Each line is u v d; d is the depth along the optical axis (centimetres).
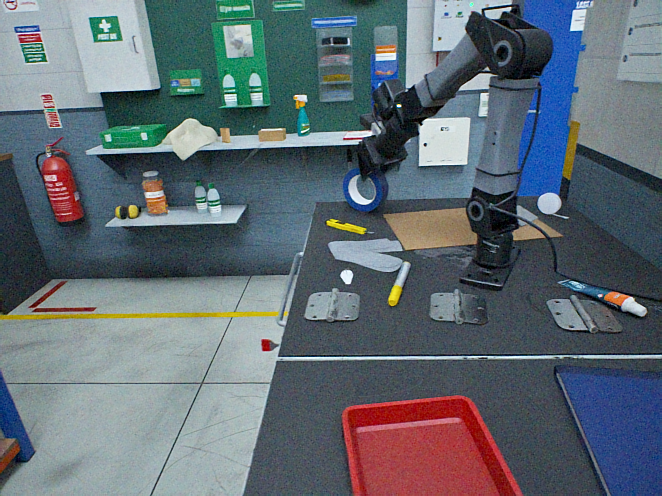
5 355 240.4
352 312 74.3
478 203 81.5
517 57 67.6
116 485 163.5
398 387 57.9
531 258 90.0
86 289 305.5
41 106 272.7
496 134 75.7
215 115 267.7
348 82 256.2
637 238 91.4
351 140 240.7
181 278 313.7
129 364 228.1
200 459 172.3
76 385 215.2
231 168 282.0
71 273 319.5
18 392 212.7
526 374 59.0
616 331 65.8
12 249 285.3
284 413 54.7
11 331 261.8
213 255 307.6
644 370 58.6
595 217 107.4
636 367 59.2
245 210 292.9
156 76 257.5
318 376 60.6
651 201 86.8
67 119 275.0
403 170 276.6
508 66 69.3
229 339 243.8
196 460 171.9
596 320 68.4
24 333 259.2
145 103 267.0
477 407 54.1
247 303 277.9
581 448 48.0
